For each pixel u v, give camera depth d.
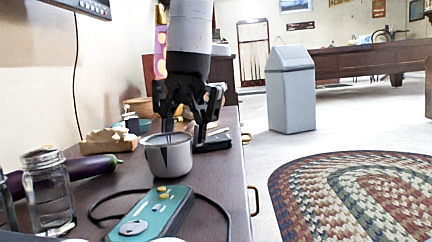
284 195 1.654
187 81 0.508
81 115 1.003
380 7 7.134
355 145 2.417
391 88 5.513
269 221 1.412
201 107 0.513
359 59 4.296
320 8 7.228
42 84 0.812
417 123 2.903
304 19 7.298
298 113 2.923
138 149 0.695
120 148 0.681
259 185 1.828
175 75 0.520
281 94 2.894
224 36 7.494
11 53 0.707
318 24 7.299
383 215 1.364
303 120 2.953
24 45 0.754
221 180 0.463
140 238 0.284
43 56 0.826
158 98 0.547
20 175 0.440
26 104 0.743
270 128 3.199
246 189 0.424
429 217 1.310
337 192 1.625
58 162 0.340
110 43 1.294
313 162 2.112
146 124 0.856
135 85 1.576
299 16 7.292
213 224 0.338
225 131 0.793
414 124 2.877
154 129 0.911
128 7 1.566
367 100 4.480
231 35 7.478
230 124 0.876
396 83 5.379
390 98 4.457
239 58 7.552
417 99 4.162
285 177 1.896
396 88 5.413
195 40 0.476
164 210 0.336
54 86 0.866
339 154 2.229
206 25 0.485
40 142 0.784
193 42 0.476
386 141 2.442
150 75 1.282
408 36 7.125
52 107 0.848
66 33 0.952
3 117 0.667
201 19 0.477
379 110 3.679
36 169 0.323
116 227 0.308
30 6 0.789
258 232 1.331
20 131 0.715
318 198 1.581
